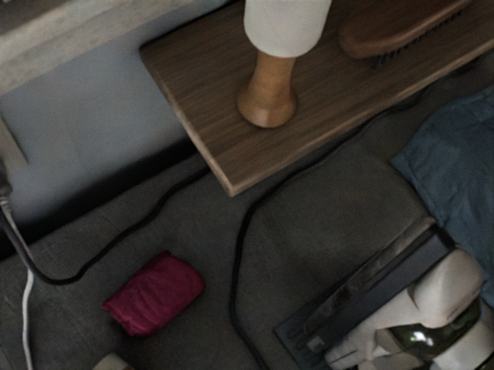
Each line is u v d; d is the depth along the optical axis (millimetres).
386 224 693
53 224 719
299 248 674
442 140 737
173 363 618
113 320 628
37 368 602
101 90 540
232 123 494
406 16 497
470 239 693
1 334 611
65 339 616
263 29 377
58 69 477
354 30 487
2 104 470
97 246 655
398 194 708
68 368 605
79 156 618
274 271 663
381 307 431
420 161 722
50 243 652
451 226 696
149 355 618
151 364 615
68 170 629
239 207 686
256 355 622
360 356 504
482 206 709
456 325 404
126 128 628
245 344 631
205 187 691
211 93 502
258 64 445
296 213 689
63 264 645
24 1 362
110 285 641
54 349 611
